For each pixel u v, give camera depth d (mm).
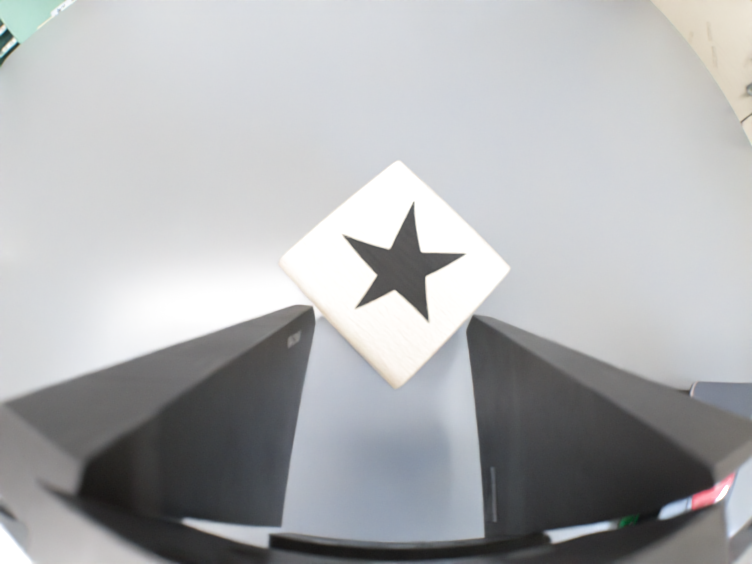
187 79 151
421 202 97
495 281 93
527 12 193
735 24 175
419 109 153
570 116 163
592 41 195
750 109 245
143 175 135
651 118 177
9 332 104
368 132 147
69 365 109
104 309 118
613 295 138
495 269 94
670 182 162
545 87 167
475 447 118
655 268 144
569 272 138
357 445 116
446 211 97
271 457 62
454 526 109
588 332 132
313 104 149
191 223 131
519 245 139
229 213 133
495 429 75
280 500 66
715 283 148
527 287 135
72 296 117
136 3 181
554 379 51
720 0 173
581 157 156
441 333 88
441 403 122
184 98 147
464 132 151
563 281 137
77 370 109
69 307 115
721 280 150
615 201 151
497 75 165
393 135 147
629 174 158
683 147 176
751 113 247
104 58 158
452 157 147
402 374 85
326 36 164
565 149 156
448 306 90
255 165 139
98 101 146
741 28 165
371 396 121
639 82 189
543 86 167
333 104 150
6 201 123
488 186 145
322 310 89
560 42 185
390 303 89
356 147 144
